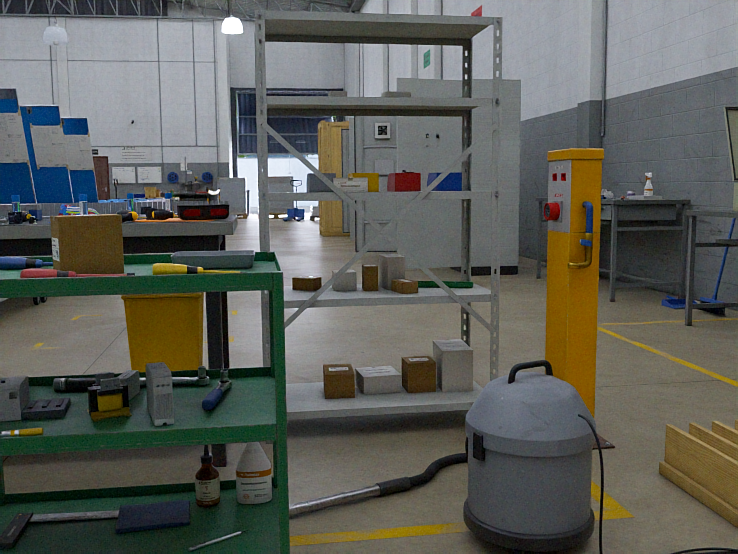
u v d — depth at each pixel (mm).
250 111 29587
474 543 2004
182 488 2000
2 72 23480
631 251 7265
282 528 1540
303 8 26135
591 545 1984
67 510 1887
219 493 1921
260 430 1510
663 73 6603
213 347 2522
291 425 3023
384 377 3044
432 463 2508
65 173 7276
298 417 2815
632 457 2627
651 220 6747
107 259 1674
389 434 2903
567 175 2650
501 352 4324
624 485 2381
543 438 1824
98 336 4896
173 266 1596
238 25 20154
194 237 2479
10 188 6131
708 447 2238
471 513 1987
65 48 23641
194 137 24633
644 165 6976
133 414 1663
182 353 2701
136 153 24405
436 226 7911
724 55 5736
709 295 6023
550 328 2842
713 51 5873
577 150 2613
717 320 5274
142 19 23945
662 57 6611
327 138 14608
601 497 1755
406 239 7815
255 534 1751
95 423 1600
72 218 1622
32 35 23489
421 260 7898
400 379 3062
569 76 8566
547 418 1845
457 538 2034
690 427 2470
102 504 1923
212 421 1609
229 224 2433
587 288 2685
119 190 24462
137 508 1877
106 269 1675
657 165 6750
